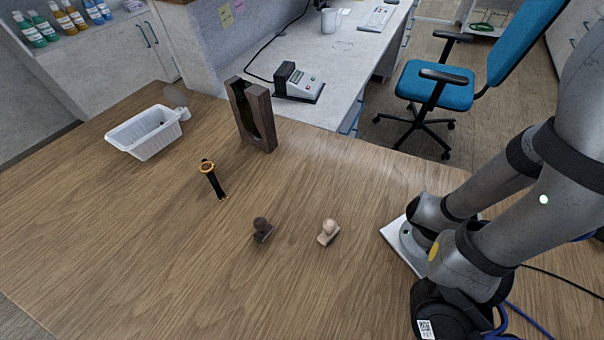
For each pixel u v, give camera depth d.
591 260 0.511
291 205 0.603
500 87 2.258
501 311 0.273
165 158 0.709
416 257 0.502
